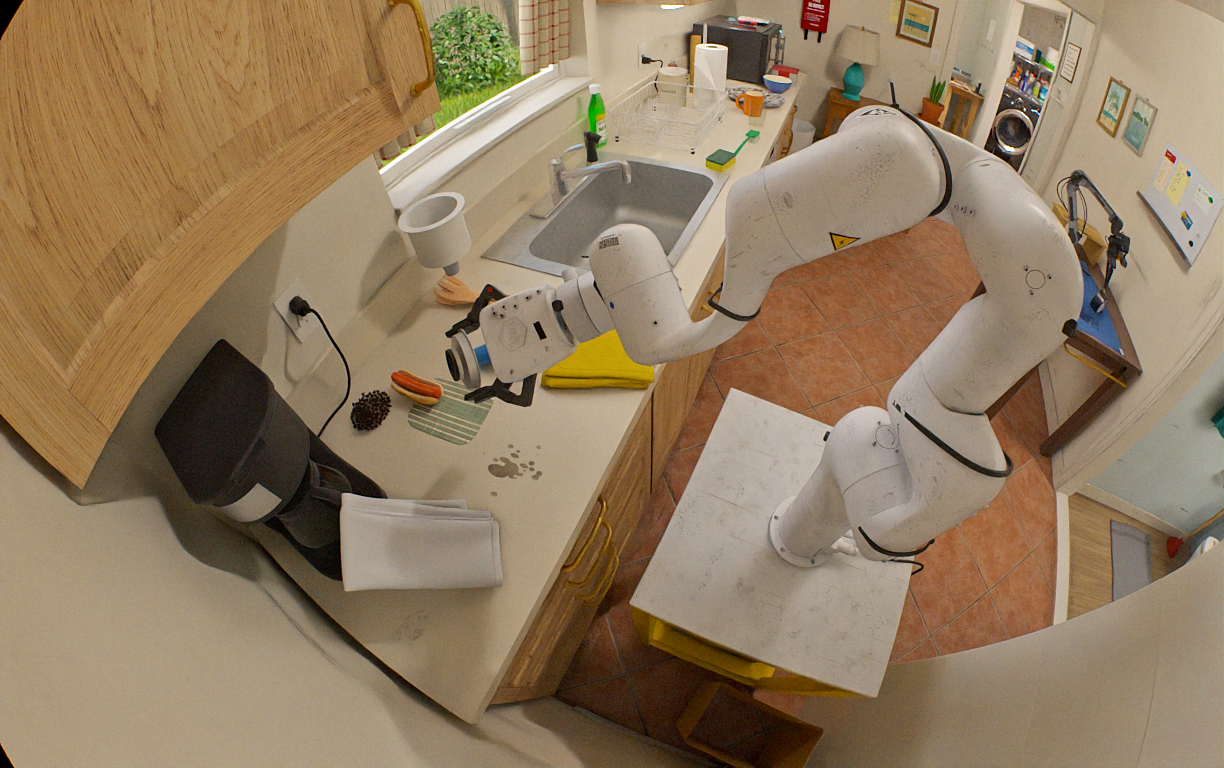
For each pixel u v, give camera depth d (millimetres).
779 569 656
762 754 1084
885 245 2519
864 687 529
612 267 411
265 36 227
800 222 291
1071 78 1370
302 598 608
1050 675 315
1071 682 269
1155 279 893
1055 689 291
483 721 603
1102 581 1166
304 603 590
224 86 219
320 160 363
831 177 263
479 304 562
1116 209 1166
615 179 1371
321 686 348
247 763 141
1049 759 224
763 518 708
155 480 432
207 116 218
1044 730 266
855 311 2173
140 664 125
